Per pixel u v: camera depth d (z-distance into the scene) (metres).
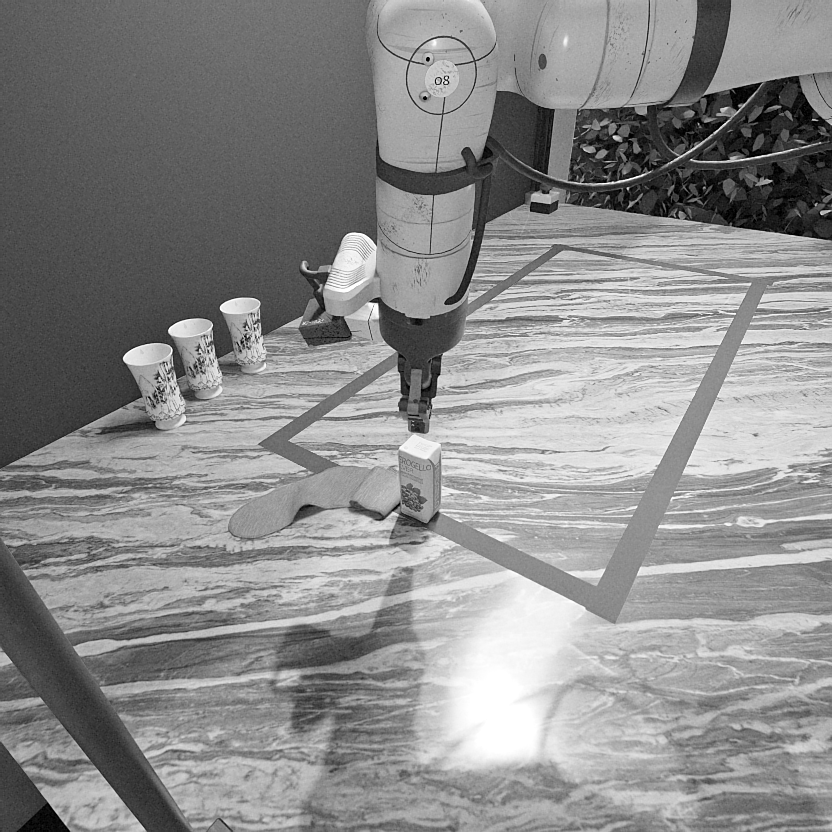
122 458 0.786
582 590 0.588
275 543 0.650
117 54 0.726
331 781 0.443
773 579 0.595
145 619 0.569
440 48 0.277
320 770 0.450
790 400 0.873
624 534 0.651
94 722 0.238
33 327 0.749
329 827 0.418
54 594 0.597
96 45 0.703
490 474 0.743
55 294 0.758
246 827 0.419
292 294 1.122
